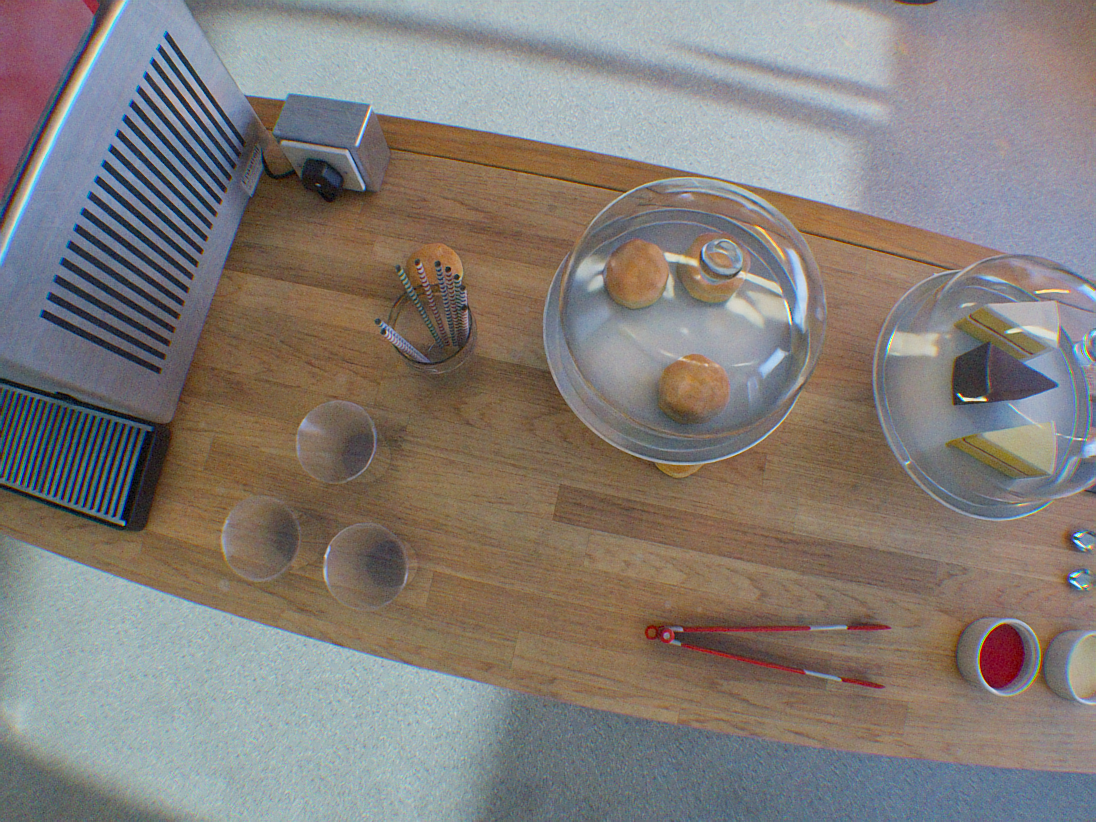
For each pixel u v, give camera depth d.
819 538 0.753
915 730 0.701
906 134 1.910
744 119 1.912
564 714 1.545
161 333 0.691
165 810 1.472
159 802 1.476
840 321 0.813
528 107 1.916
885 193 1.861
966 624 0.728
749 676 0.718
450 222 0.840
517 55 1.960
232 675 1.557
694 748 1.525
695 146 1.889
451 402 0.788
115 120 0.541
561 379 0.680
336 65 1.954
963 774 1.496
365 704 1.546
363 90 1.932
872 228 0.842
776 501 0.763
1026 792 1.478
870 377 0.797
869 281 0.825
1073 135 1.928
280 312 0.813
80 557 0.742
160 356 0.697
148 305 0.658
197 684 1.549
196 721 1.528
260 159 0.813
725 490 0.766
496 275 0.824
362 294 0.818
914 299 0.705
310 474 0.768
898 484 0.767
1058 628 0.724
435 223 0.840
